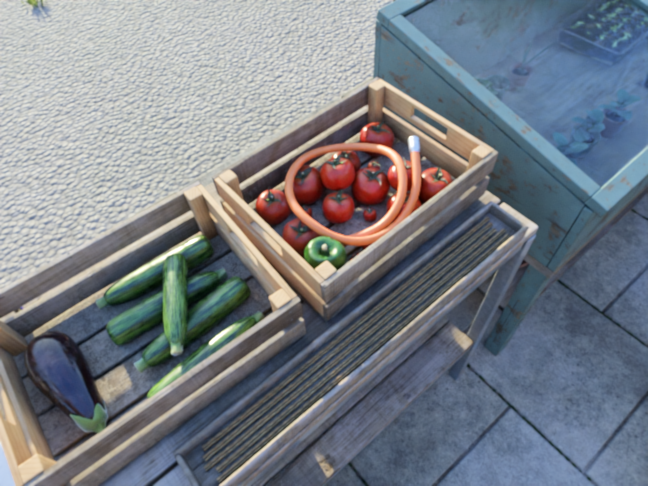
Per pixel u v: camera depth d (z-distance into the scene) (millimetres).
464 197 848
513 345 1566
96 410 676
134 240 800
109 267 804
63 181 2117
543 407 1447
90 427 671
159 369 744
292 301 671
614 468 1342
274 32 2734
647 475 1327
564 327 1594
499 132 992
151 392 681
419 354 1250
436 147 928
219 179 816
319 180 894
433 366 1230
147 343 775
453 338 1272
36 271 723
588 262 1736
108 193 2062
